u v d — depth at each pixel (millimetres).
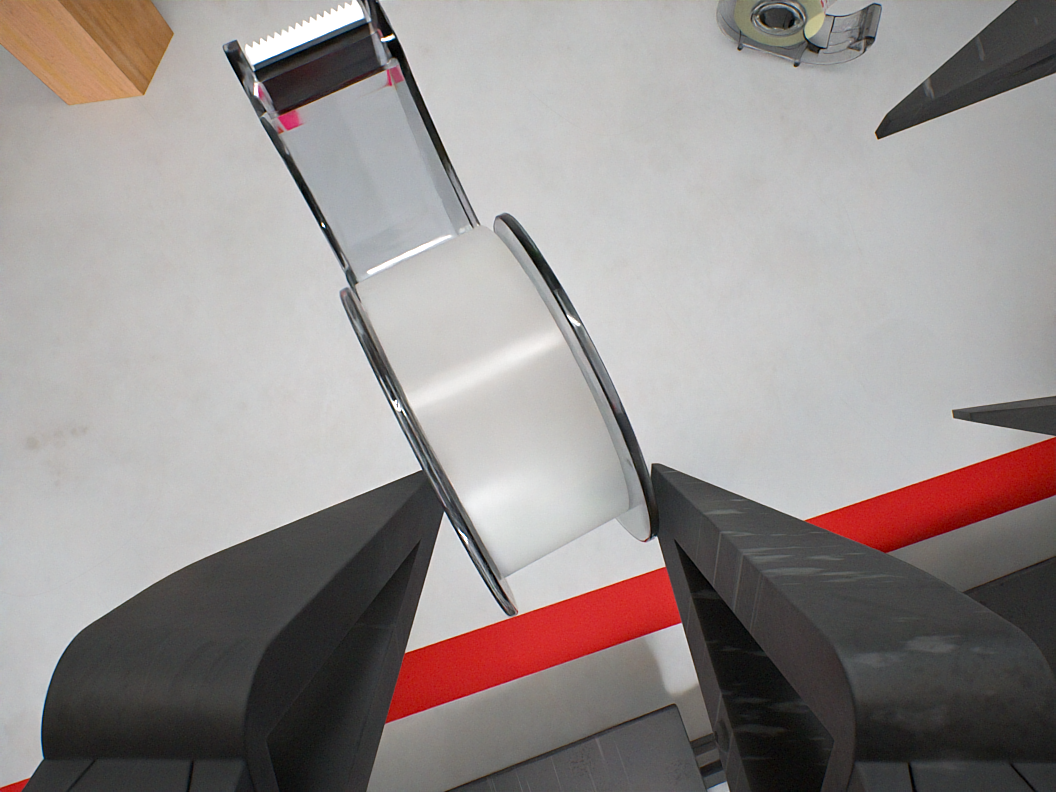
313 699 106
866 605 78
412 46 488
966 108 503
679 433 459
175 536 434
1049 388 476
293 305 458
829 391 468
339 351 455
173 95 474
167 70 476
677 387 463
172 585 84
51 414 441
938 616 75
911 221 488
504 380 115
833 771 72
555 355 117
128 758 68
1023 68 119
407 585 121
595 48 495
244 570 89
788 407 465
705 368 466
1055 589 431
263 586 84
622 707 433
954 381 474
